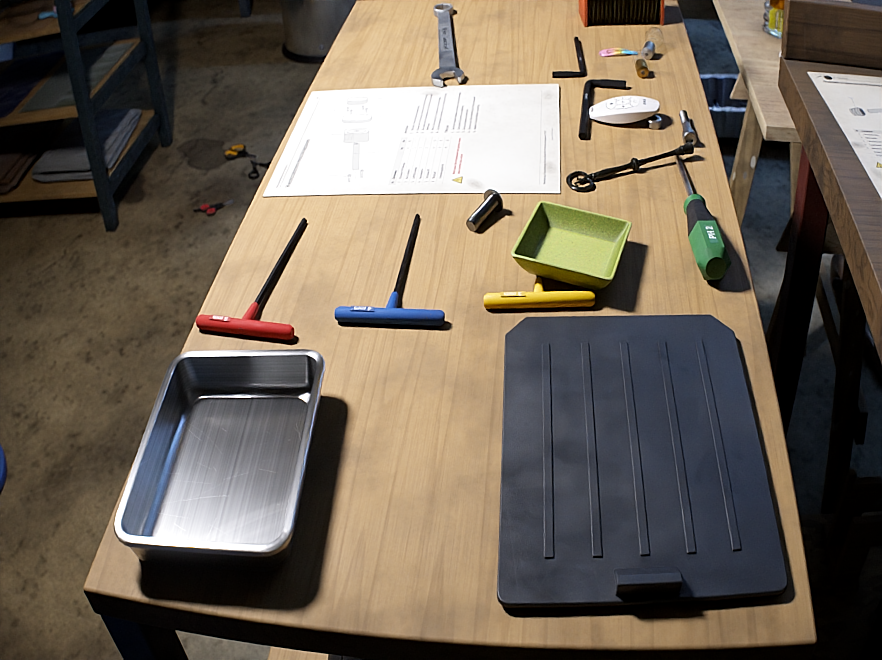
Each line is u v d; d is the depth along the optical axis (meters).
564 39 1.080
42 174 2.549
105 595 0.519
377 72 1.042
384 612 0.504
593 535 0.524
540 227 0.754
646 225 0.771
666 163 0.847
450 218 0.799
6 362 2.109
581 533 0.528
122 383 2.021
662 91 0.962
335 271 0.753
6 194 2.532
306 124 0.954
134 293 2.284
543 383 0.624
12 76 2.631
